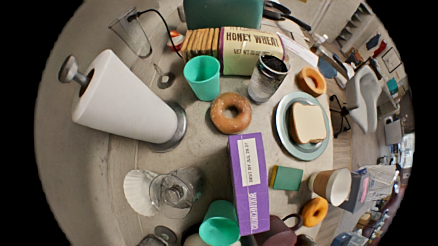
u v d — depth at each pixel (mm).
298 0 940
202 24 271
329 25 1154
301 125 258
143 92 143
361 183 535
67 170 60
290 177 246
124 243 132
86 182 106
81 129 109
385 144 1102
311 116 262
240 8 203
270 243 151
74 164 82
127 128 134
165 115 218
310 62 341
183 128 282
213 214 180
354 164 1098
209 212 197
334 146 1171
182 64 335
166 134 245
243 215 133
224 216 171
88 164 122
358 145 1157
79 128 103
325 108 305
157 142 252
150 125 178
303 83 299
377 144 1130
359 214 837
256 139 153
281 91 314
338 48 1655
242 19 241
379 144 1124
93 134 143
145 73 282
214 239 169
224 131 265
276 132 291
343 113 1060
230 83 318
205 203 258
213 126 295
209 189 265
